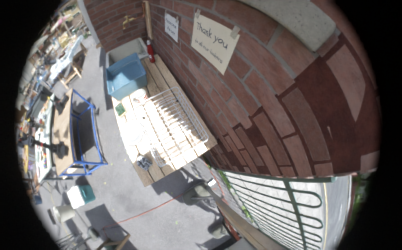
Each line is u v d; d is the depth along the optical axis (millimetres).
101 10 350
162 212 1083
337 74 64
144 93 675
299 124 197
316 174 168
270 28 138
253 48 211
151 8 497
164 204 1127
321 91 114
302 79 145
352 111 53
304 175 214
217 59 348
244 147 495
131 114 656
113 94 574
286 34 118
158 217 1047
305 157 202
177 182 1251
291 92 186
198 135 680
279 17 85
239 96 365
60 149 472
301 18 55
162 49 806
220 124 606
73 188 639
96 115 1325
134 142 591
